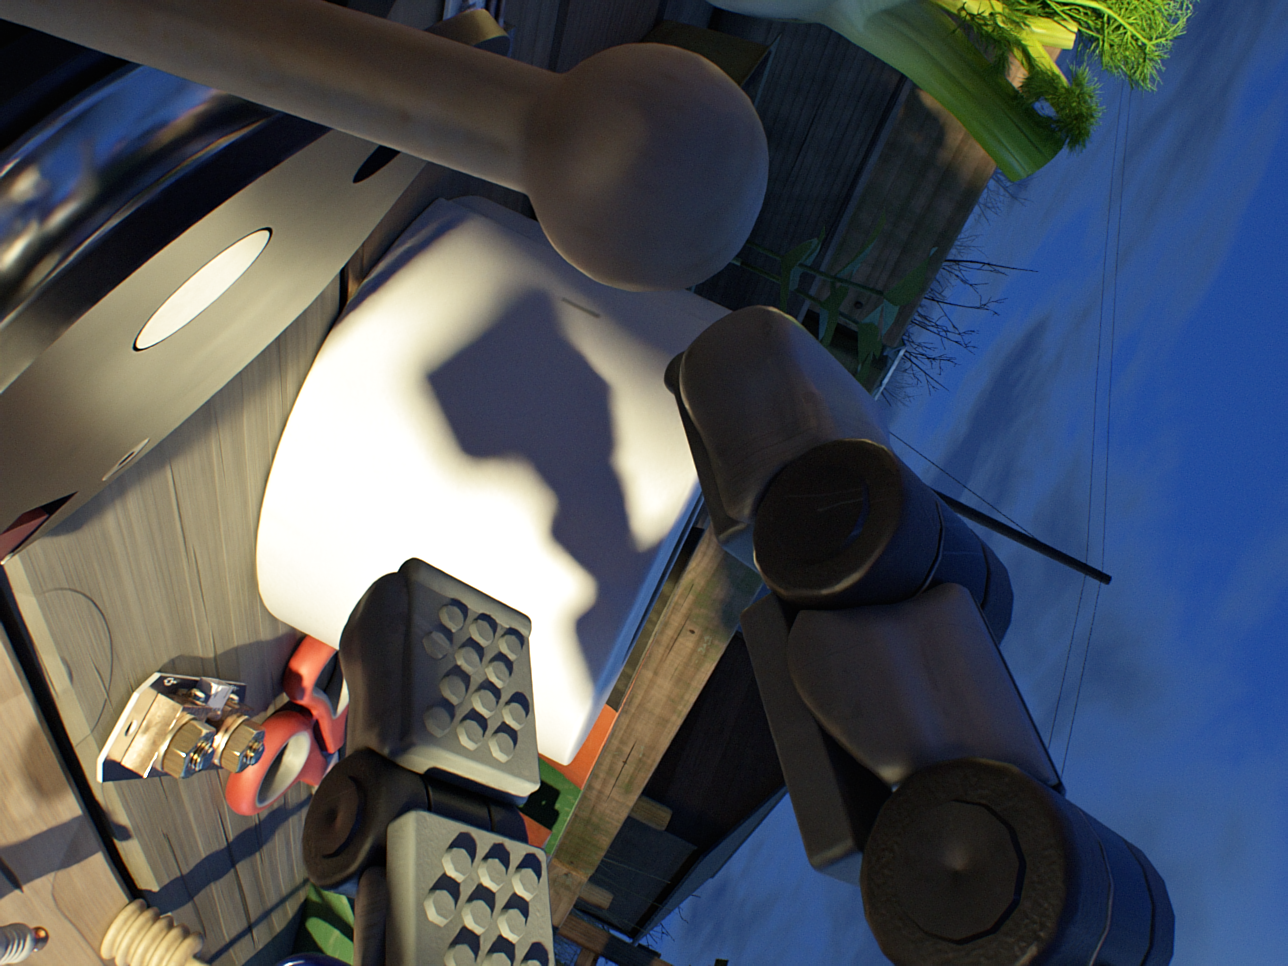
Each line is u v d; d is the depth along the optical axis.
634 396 0.271
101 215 0.089
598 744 0.751
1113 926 0.054
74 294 0.083
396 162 0.137
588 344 0.277
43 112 0.088
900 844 0.057
